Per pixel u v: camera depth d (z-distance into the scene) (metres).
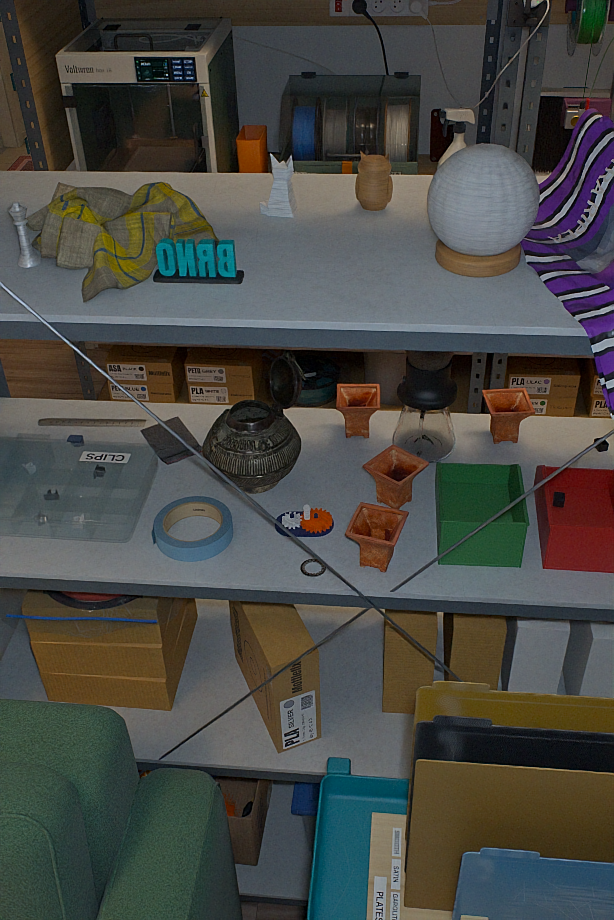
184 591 1.176
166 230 1.006
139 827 1.250
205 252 0.974
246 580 1.163
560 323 0.895
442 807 0.747
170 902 1.168
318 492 1.295
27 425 1.443
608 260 0.977
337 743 1.437
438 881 0.840
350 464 1.343
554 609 1.129
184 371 2.973
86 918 1.186
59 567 1.191
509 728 0.724
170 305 0.946
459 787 0.723
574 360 2.737
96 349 3.405
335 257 1.022
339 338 0.920
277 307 0.936
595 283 0.947
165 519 1.223
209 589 1.169
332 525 1.234
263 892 1.661
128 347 2.867
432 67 2.688
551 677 1.401
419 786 0.728
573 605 1.121
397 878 0.907
